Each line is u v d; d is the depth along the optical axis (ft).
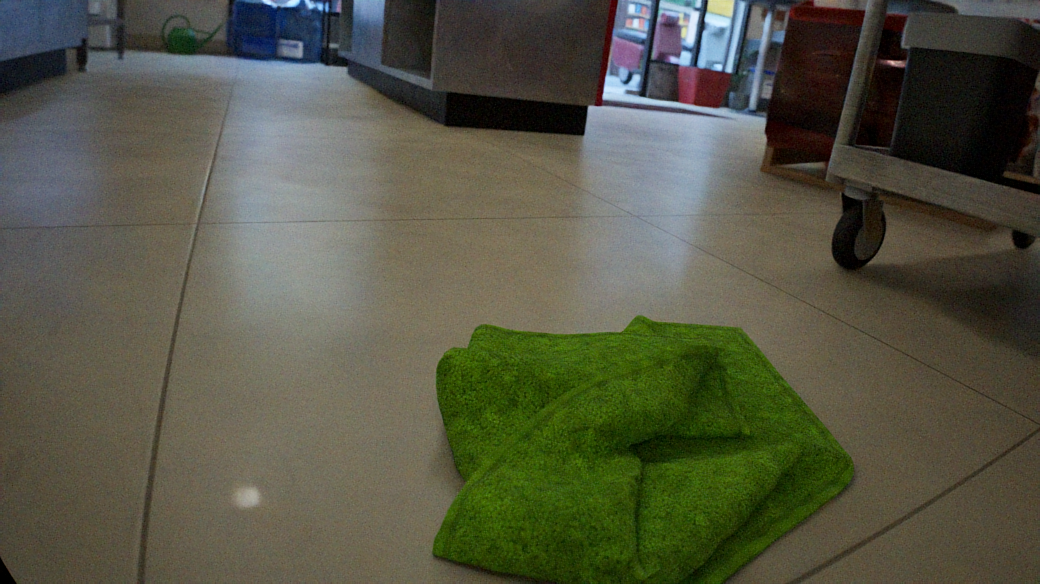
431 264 1.947
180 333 1.288
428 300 1.672
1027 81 2.067
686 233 2.805
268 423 1.047
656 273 2.178
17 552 0.634
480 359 1.107
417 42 6.671
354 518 0.867
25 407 0.928
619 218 2.906
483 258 2.073
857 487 1.104
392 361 1.329
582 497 0.831
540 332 1.526
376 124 4.828
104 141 2.997
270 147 3.394
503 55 5.265
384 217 2.378
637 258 2.321
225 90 5.843
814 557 0.913
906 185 2.137
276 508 0.855
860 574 0.882
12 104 3.763
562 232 2.527
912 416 1.396
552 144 5.122
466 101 5.301
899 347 1.808
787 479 1.086
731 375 1.466
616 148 5.462
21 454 0.817
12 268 1.420
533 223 2.600
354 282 1.719
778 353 1.655
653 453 1.117
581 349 1.416
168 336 1.266
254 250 1.839
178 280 1.545
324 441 1.028
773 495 1.040
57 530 0.704
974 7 17.287
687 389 1.161
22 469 0.788
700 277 2.204
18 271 1.412
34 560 0.637
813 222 3.470
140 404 1.021
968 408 1.465
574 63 5.649
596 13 5.589
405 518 0.886
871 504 1.057
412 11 6.527
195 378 1.135
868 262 2.760
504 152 4.350
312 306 1.530
